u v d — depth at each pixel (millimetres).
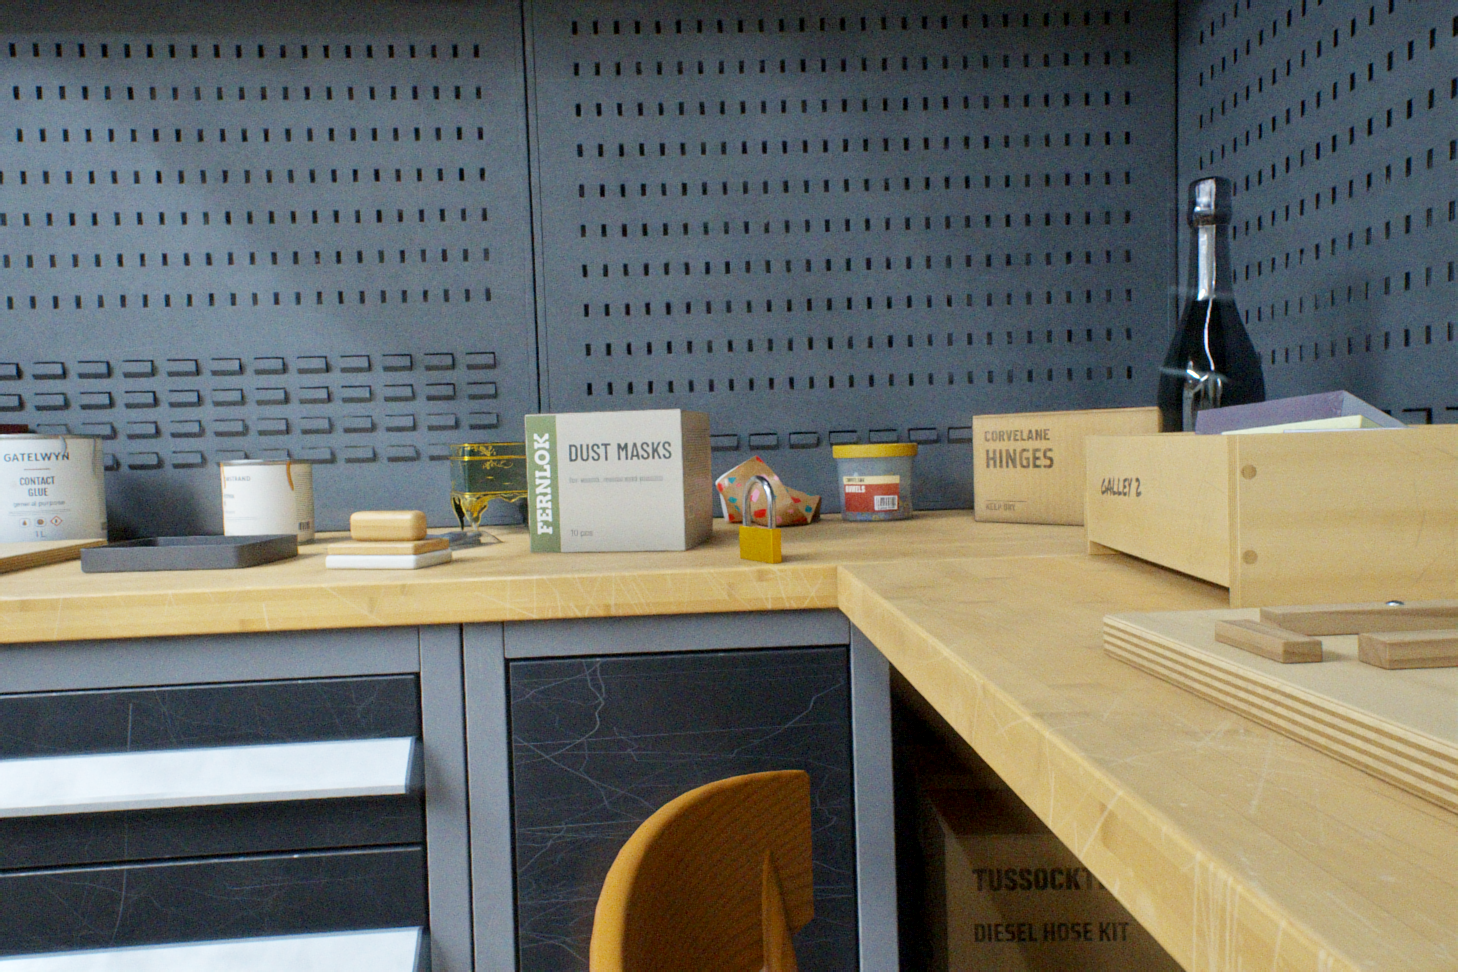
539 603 821
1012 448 1140
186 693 825
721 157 1340
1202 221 943
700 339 1348
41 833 824
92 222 1308
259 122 1311
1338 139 1043
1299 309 1113
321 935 834
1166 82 1362
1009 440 1142
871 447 1205
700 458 1038
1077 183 1363
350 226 1322
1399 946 205
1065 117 1358
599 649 838
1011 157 1357
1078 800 328
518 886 844
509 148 1327
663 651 857
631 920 484
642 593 825
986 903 1026
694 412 1015
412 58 1317
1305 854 248
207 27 1304
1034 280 1365
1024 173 1359
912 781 1222
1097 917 1025
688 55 1332
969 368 1366
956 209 1357
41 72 1298
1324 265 1069
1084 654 470
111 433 1397
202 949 825
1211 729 350
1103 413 1062
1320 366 1080
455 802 837
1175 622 444
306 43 1310
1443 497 552
